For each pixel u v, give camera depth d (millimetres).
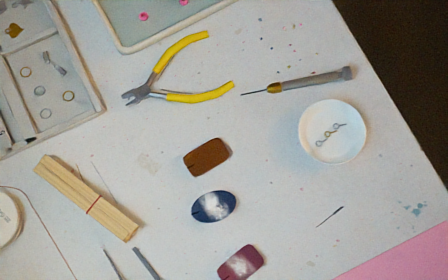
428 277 643
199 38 697
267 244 652
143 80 693
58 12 711
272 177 668
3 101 682
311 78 683
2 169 669
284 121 682
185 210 659
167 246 651
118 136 678
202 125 681
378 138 678
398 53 1503
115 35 692
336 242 652
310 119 680
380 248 651
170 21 703
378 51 1504
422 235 653
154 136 678
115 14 705
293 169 670
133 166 670
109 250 650
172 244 651
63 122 670
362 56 700
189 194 663
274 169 670
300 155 674
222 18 710
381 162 672
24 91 685
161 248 650
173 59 698
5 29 700
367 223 657
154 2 708
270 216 658
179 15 705
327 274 645
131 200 662
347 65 698
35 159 672
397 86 1484
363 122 669
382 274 643
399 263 646
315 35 706
